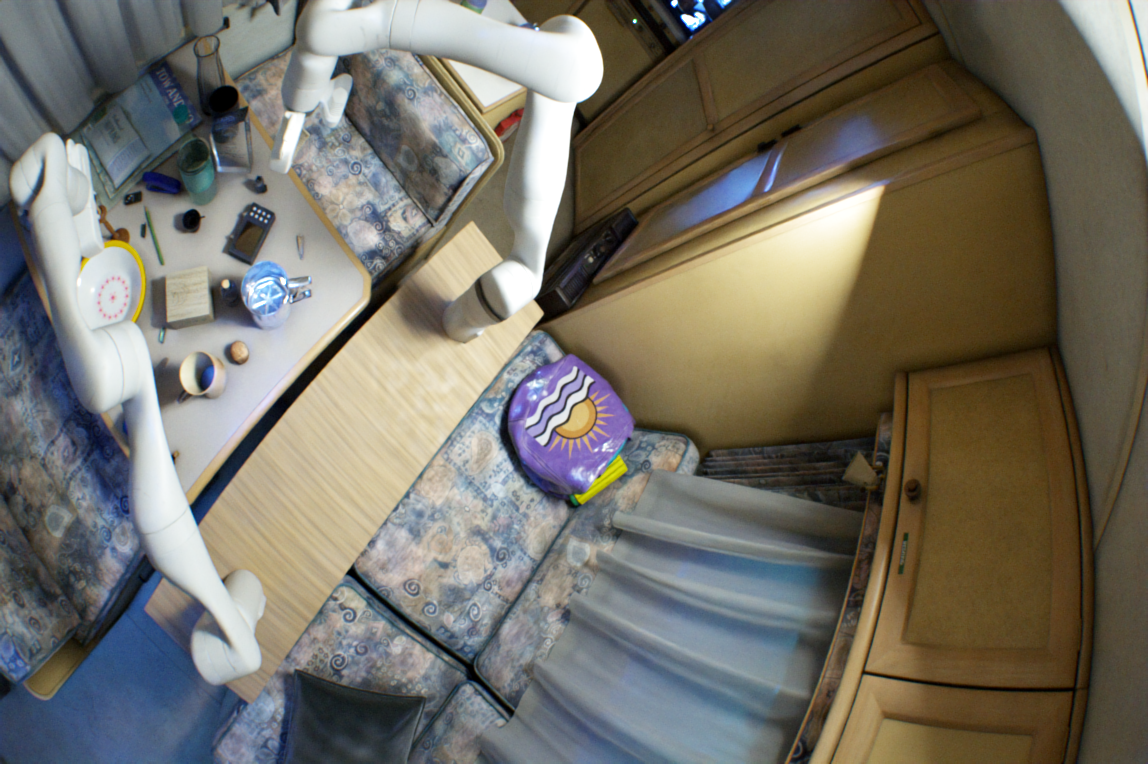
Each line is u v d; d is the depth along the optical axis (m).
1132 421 0.120
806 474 0.998
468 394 1.030
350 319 0.910
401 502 1.154
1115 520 0.140
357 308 0.919
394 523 1.123
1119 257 0.127
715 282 0.960
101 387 0.278
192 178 0.607
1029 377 0.440
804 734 0.481
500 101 1.094
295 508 0.762
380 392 0.907
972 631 0.319
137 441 0.350
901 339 0.699
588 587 1.148
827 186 0.716
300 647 0.904
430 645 1.139
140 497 0.333
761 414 1.135
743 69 1.308
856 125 0.787
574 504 1.397
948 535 0.449
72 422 0.611
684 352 1.184
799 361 0.934
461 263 1.063
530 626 1.142
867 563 0.627
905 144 0.566
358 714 0.850
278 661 0.670
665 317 1.143
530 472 1.355
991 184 0.395
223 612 0.409
